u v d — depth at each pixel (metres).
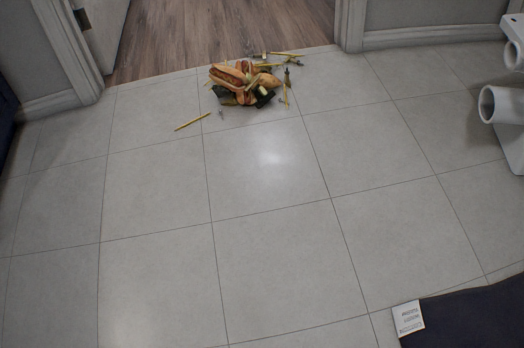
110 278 0.806
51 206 0.945
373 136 1.016
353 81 1.167
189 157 1.016
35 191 0.983
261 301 0.757
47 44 0.988
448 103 1.083
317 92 1.144
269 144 1.024
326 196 0.907
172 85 1.222
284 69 1.227
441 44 1.287
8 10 0.850
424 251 0.794
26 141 1.125
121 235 0.877
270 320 0.730
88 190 0.971
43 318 0.742
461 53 1.249
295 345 0.694
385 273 0.772
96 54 1.203
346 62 1.233
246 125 1.075
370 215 0.865
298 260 0.810
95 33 1.136
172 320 0.740
